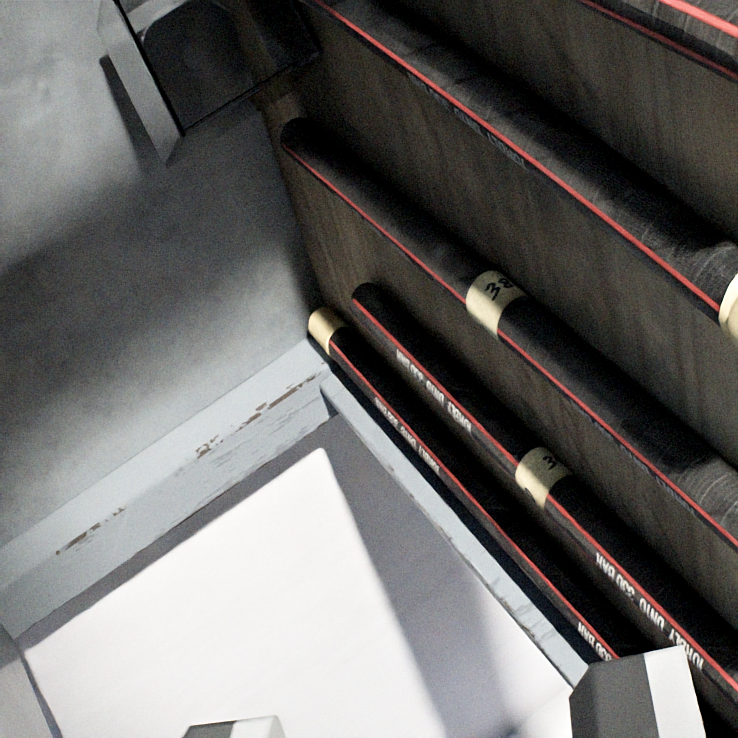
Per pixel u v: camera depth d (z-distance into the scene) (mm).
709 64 262
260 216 730
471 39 409
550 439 533
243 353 769
